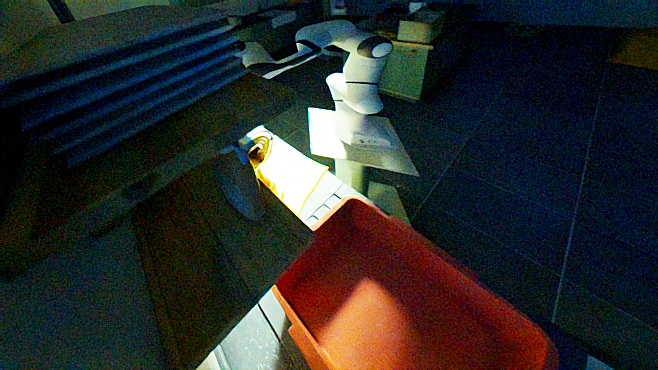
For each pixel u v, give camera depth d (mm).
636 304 795
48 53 160
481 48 2586
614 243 943
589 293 836
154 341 244
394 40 1793
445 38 1684
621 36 2288
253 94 210
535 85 1880
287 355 448
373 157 846
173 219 376
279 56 3499
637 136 1333
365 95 769
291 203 720
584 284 858
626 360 703
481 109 1750
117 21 250
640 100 1556
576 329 771
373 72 762
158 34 175
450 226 1103
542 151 1358
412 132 1671
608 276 865
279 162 877
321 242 562
